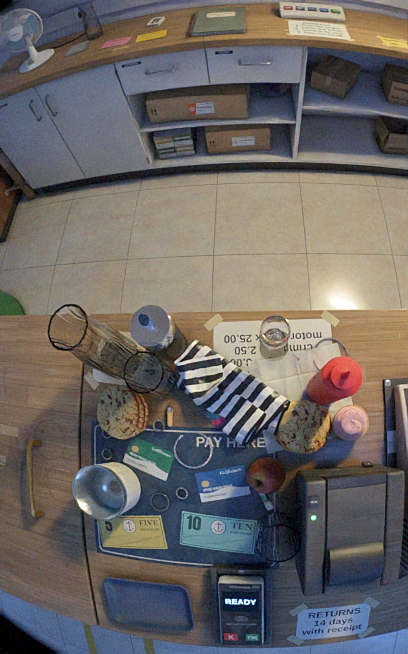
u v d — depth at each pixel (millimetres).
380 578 369
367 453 557
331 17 1055
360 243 1717
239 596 436
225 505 535
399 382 590
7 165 1553
